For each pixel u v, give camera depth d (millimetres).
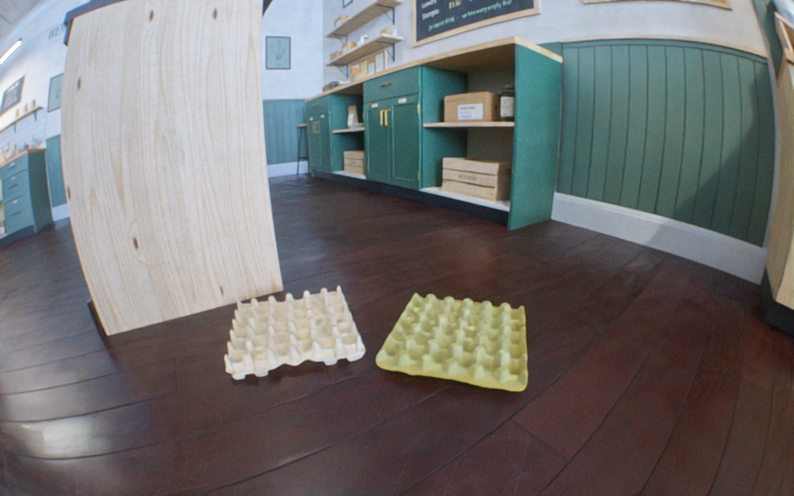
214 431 437
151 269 691
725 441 317
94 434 347
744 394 395
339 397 541
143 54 523
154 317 720
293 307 778
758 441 265
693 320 695
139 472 318
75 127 469
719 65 779
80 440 318
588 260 1144
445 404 525
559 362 612
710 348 569
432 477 388
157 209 666
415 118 1895
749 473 215
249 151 769
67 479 217
